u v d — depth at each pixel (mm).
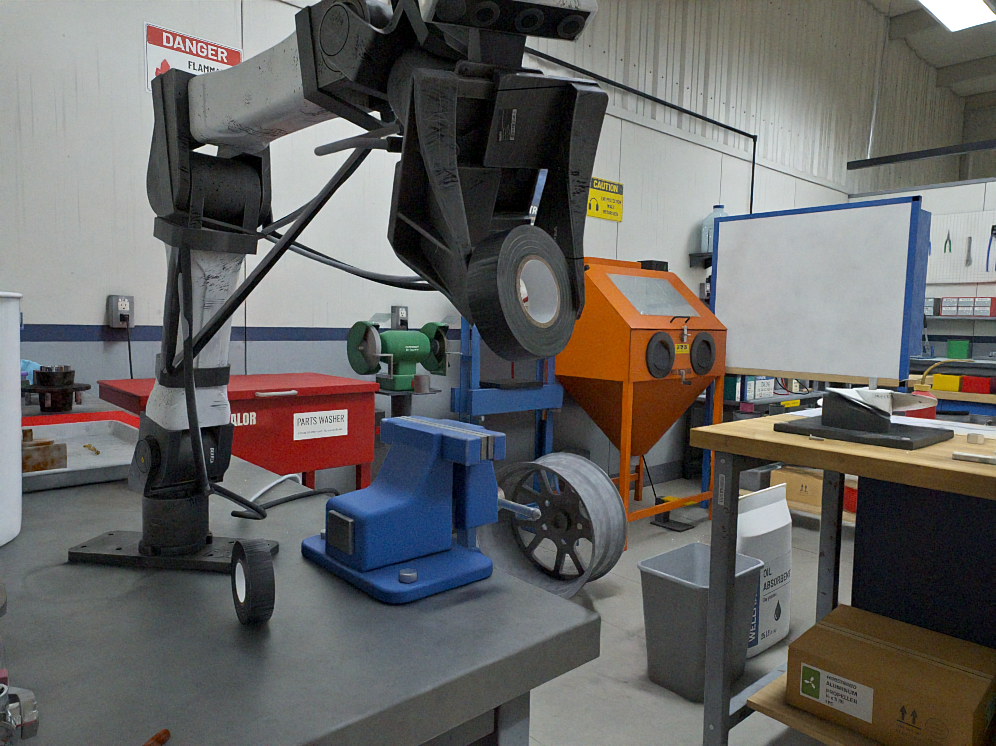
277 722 434
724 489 1653
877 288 3496
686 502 3812
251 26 2769
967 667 1660
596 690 2151
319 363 3069
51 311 2386
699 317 3870
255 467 1141
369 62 445
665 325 3564
